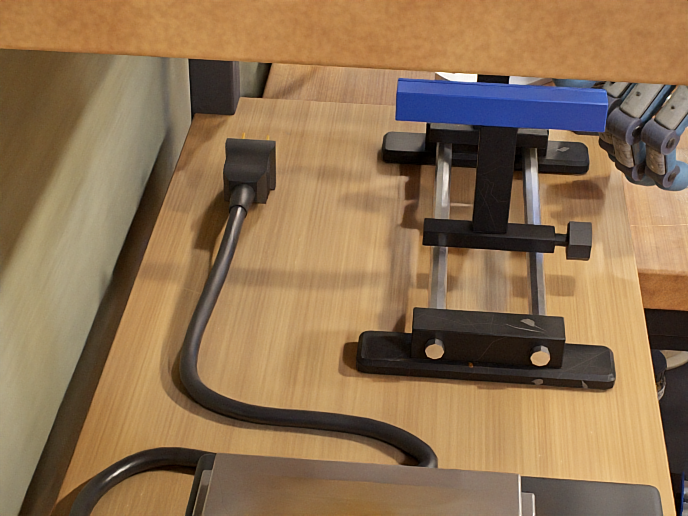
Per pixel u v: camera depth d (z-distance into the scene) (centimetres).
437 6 19.0
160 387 57.5
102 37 19.7
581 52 19.2
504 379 57.8
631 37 19.0
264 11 19.2
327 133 75.3
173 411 56.2
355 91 109.1
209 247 66.0
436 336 57.3
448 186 67.5
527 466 53.9
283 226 67.7
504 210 61.3
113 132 65.2
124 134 67.6
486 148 59.6
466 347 57.5
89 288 62.4
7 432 51.2
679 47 19.0
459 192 70.6
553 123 58.6
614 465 54.1
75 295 60.0
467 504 43.3
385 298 62.9
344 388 57.6
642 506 45.8
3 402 50.5
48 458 57.2
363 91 109.2
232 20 19.4
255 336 60.4
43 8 19.5
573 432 55.6
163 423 55.6
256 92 116.5
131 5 19.4
